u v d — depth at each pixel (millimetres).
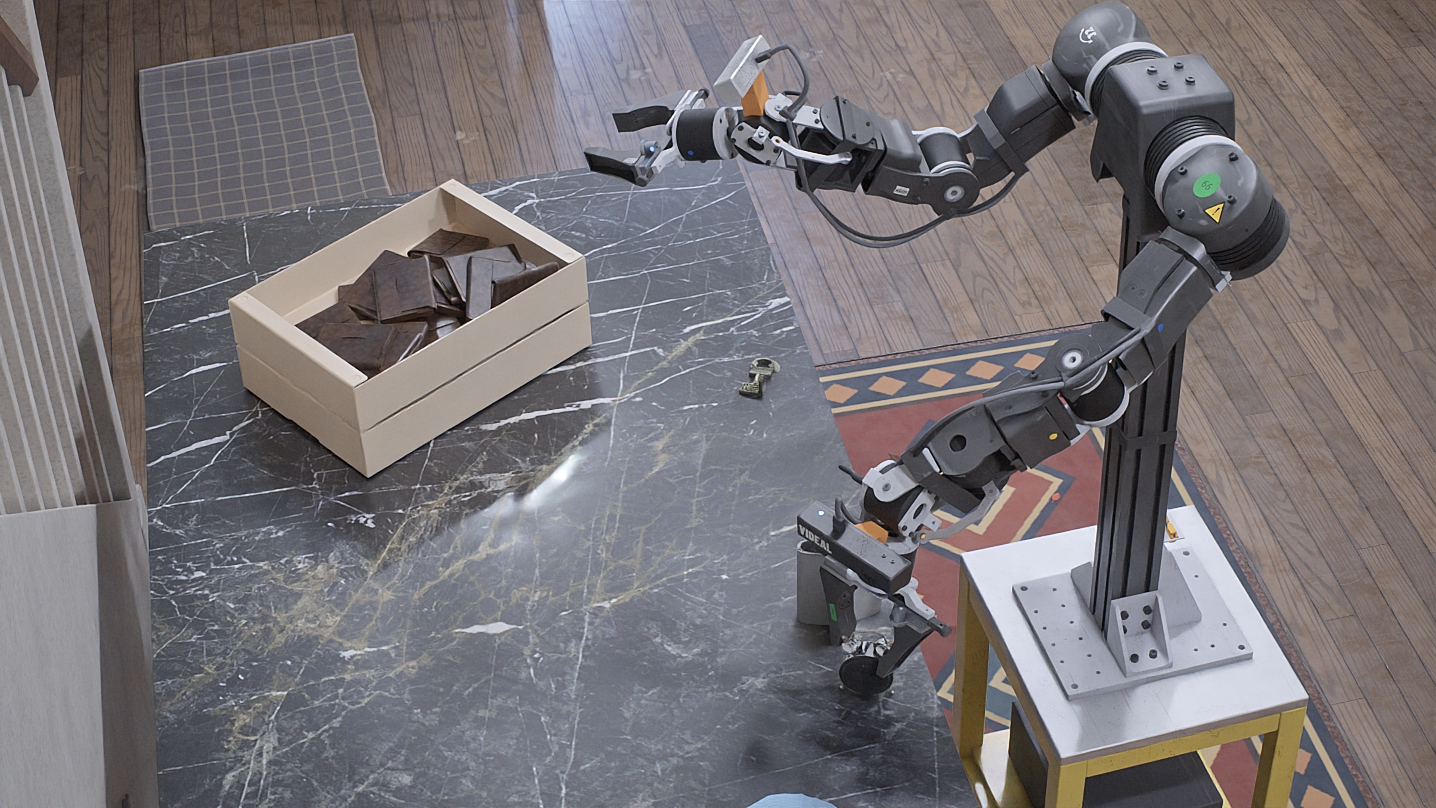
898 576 2331
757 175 4585
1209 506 3803
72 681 2495
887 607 2633
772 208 4498
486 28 5060
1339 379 4050
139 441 4031
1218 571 2994
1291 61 4866
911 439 3958
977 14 5038
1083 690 2830
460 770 2466
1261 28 4973
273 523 2774
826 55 4923
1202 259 2332
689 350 3000
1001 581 2997
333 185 4605
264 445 2885
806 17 5047
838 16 5046
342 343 2847
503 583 2684
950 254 4366
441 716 2527
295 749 2494
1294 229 4398
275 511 2790
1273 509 3799
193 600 2676
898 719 2502
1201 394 4031
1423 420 3956
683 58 4931
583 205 3255
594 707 2531
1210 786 3009
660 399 2927
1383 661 3523
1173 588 2865
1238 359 4102
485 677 2570
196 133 4776
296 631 2633
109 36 5119
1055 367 2330
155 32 5120
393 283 2942
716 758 2469
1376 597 3631
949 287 4288
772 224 4457
